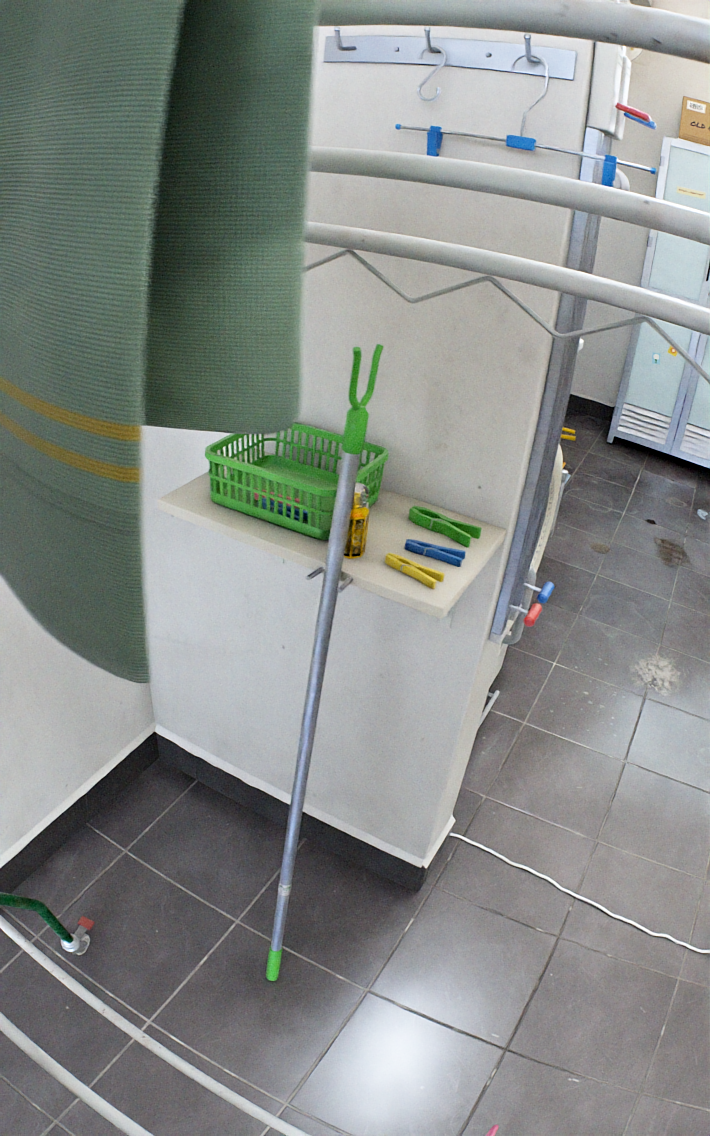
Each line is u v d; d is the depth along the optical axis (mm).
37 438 184
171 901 1335
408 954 1285
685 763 1784
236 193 176
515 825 1593
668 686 2063
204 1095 972
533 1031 1133
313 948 1281
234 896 1368
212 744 1540
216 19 149
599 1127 934
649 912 1376
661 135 3130
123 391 164
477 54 675
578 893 1427
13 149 156
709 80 2820
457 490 973
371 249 455
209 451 906
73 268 152
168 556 1326
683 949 1284
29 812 1289
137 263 148
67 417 174
